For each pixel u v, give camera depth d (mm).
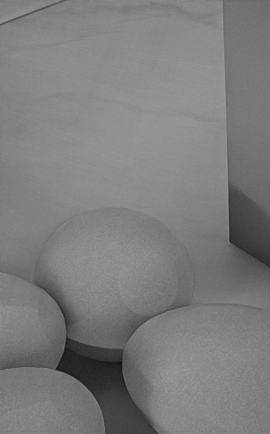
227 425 373
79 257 406
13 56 627
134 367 384
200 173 545
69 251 410
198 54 629
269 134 451
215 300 477
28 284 401
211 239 507
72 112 585
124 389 438
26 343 387
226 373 372
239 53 445
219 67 619
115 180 540
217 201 528
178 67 619
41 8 674
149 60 624
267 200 470
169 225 515
